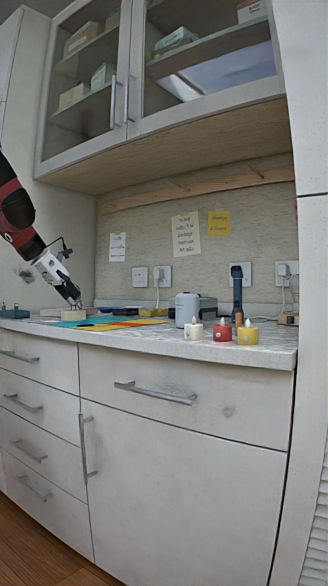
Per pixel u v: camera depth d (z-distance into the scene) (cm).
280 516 54.6
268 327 85.8
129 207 146.3
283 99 71.9
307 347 51.8
